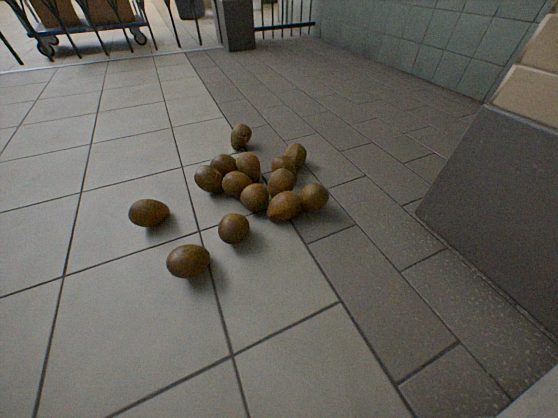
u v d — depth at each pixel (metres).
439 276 0.505
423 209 0.597
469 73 1.128
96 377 0.388
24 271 0.523
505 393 0.370
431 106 1.095
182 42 2.023
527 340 0.419
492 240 0.468
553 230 0.378
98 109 1.109
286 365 0.396
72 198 0.685
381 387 0.375
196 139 0.908
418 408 0.357
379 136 0.909
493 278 0.489
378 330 0.433
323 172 0.758
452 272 0.511
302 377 0.385
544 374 0.385
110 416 0.355
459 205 0.507
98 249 0.562
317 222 0.613
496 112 0.398
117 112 1.080
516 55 0.960
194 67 1.536
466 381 0.379
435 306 0.461
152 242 0.575
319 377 0.385
